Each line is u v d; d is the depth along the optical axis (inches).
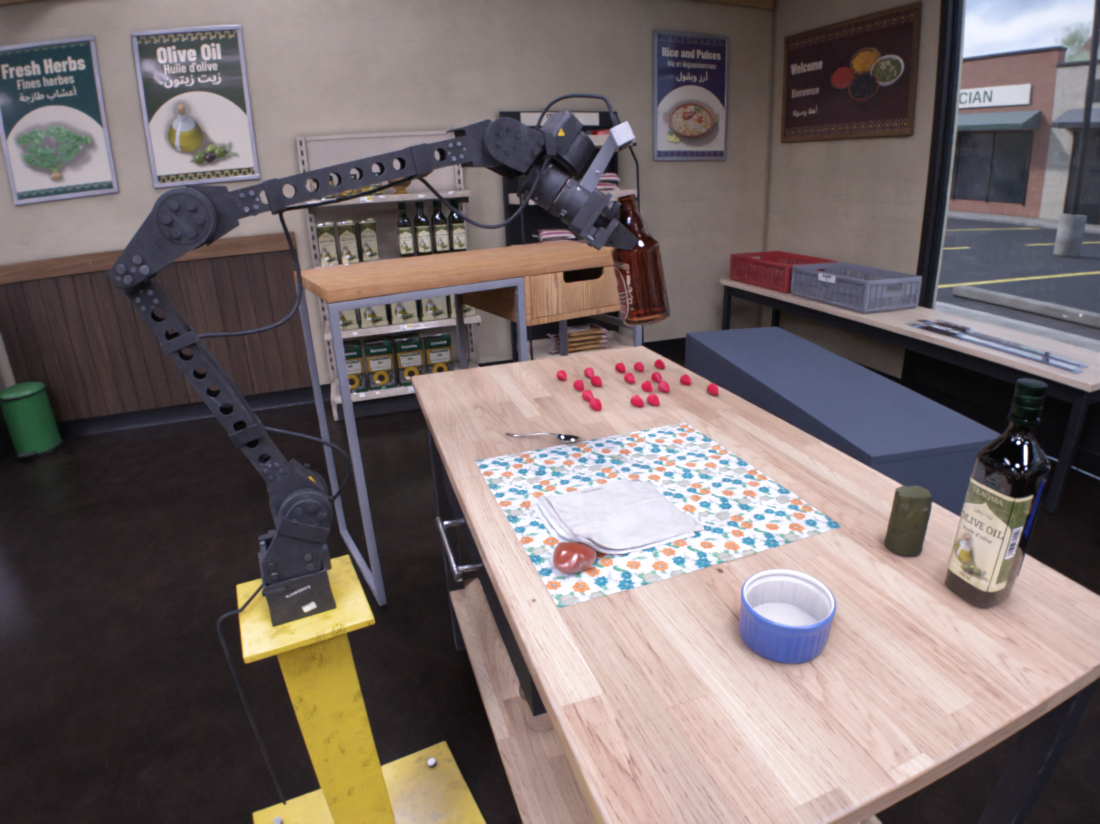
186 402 134.03
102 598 73.50
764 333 78.92
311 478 31.66
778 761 17.42
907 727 18.05
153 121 114.33
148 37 108.95
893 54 118.51
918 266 123.41
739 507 31.74
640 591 25.72
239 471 109.29
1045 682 18.93
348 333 126.35
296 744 53.43
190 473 108.86
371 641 66.99
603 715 19.58
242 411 28.56
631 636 23.14
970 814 42.85
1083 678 19.19
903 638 21.91
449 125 134.36
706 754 17.88
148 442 123.40
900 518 26.44
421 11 124.57
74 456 117.17
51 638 65.64
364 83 125.78
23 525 90.69
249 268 129.83
